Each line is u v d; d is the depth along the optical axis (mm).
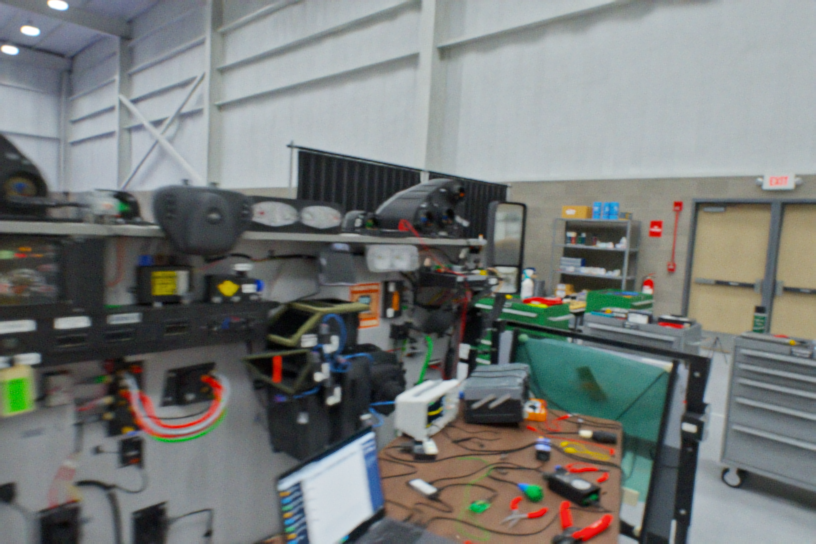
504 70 9742
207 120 16913
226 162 17111
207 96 16882
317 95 13736
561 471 1581
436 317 2519
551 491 1545
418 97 10602
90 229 1395
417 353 2629
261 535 2041
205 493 1848
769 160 6984
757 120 7072
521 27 9370
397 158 11699
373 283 2356
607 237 8362
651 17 7952
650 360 2270
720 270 7412
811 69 6629
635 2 8140
